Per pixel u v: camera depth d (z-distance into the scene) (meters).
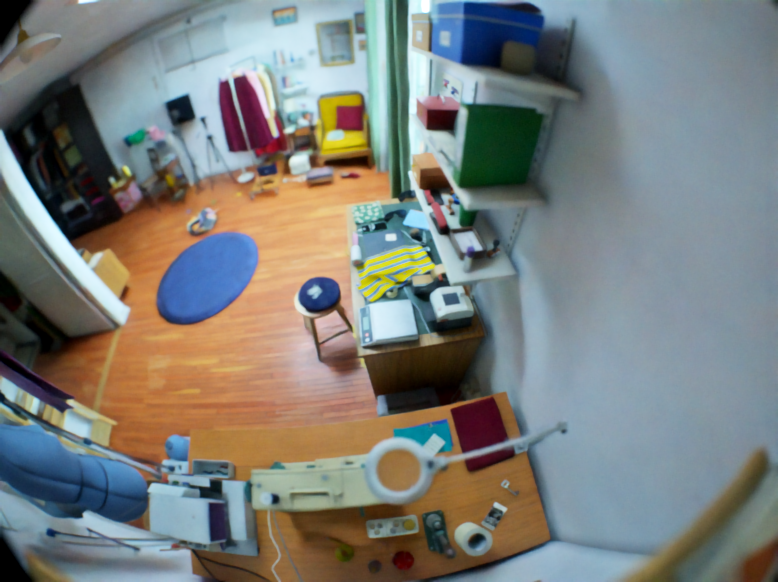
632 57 0.299
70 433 0.581
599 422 0.556
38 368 1.527
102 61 1.681
